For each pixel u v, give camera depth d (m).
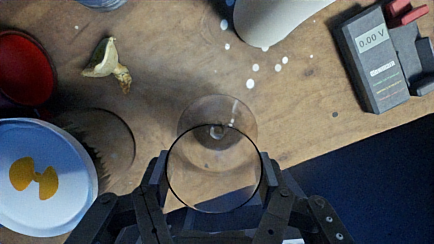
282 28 0.164
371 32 0.223
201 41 0.254
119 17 0.249
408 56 0.246
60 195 0.189
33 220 0.196
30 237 0.335
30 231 0.192
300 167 1.173
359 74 0.239
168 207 0.315
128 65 0.263
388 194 1.205
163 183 0.133
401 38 0.241
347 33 0.226
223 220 1.273
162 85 0.269
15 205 0.193
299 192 0.595
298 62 0.258
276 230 0.093
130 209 0.112
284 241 0.432
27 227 0.194
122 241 1.330
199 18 0.247
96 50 0.253
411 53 0.245
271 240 0.089
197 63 0.261
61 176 0.184
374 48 0.228
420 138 1.115
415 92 0.239
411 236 1.276
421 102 0.267
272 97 0.270
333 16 0.244
